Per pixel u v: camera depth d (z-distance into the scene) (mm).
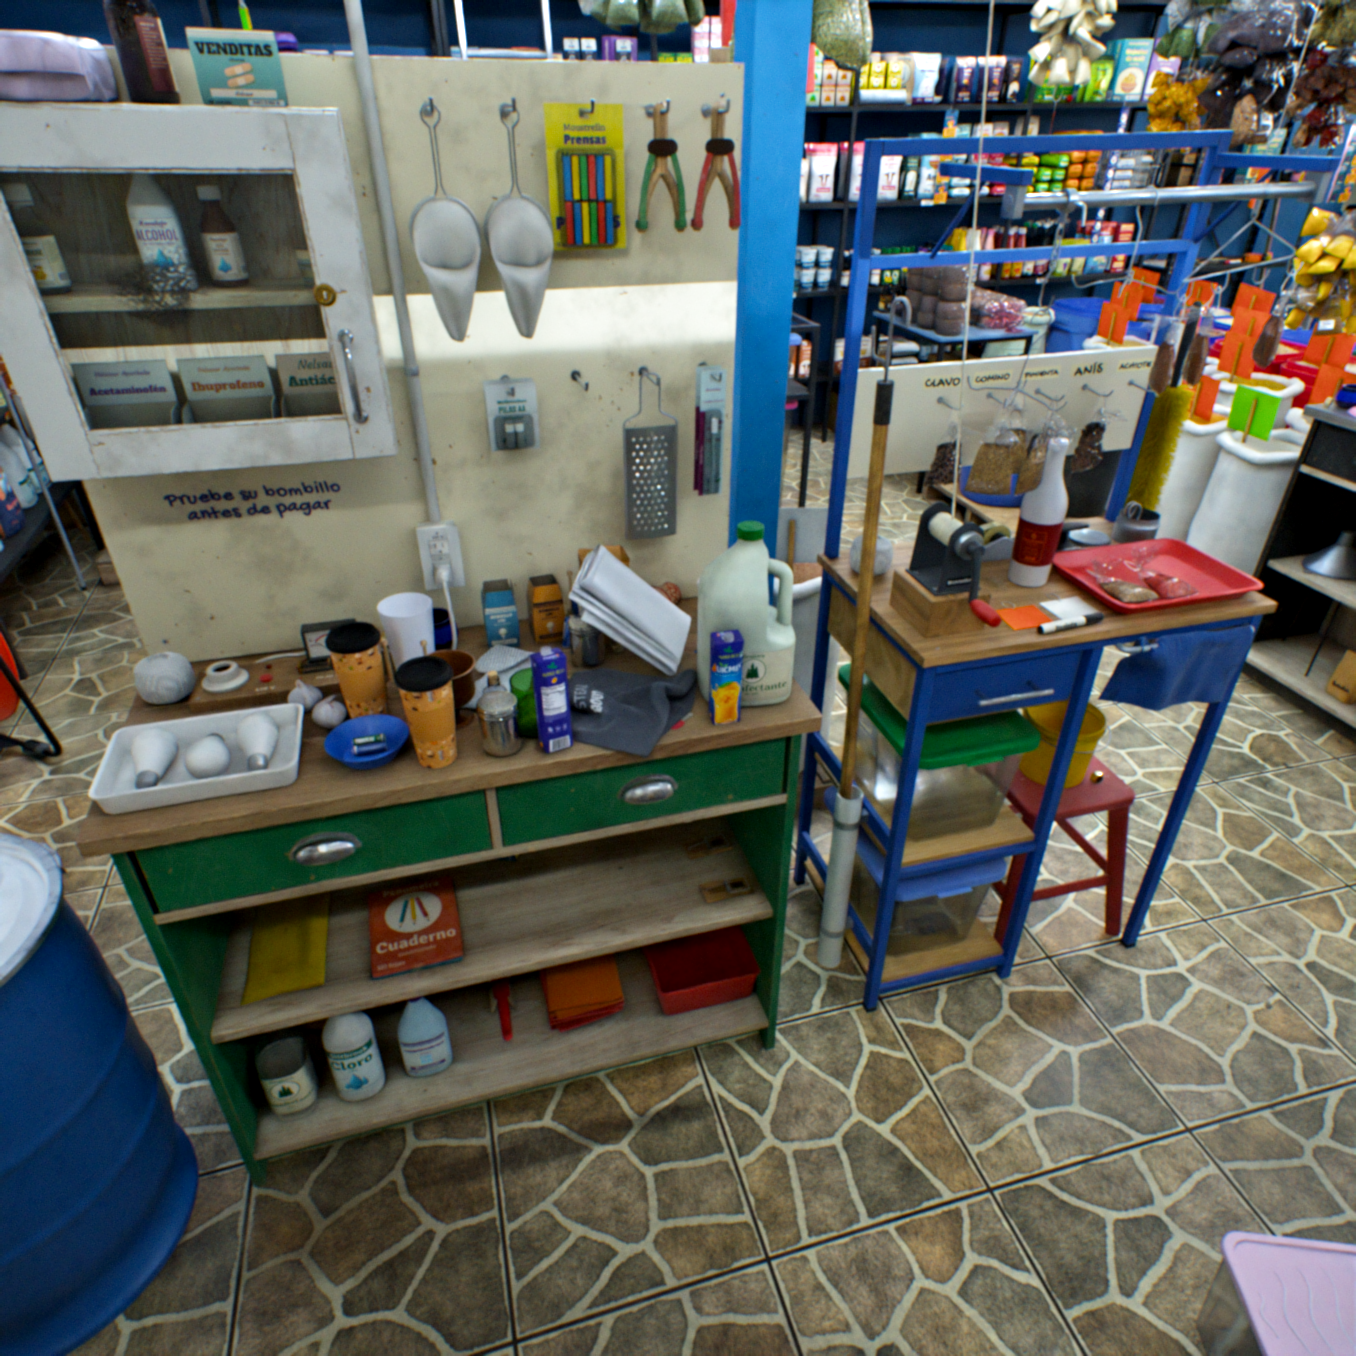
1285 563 3105
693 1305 1577
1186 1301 1591
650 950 2099
